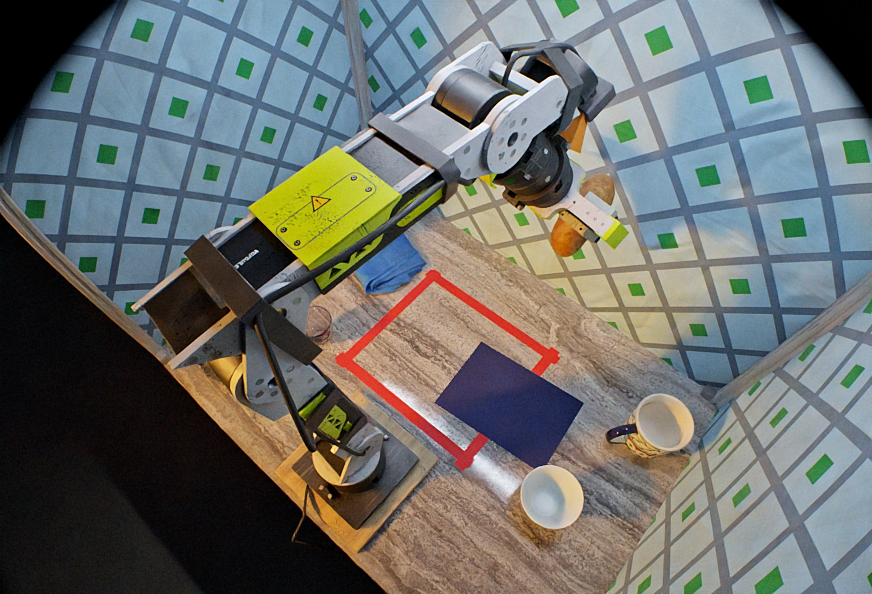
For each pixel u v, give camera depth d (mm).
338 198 269
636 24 414
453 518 655
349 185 272
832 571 245
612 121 519
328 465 590
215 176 659
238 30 536
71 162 474
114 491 1483
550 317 808
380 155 285
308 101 705
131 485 1494
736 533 399
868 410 317
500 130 289
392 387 746
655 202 562
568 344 784
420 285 837
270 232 267
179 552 1402
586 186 497
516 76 321
